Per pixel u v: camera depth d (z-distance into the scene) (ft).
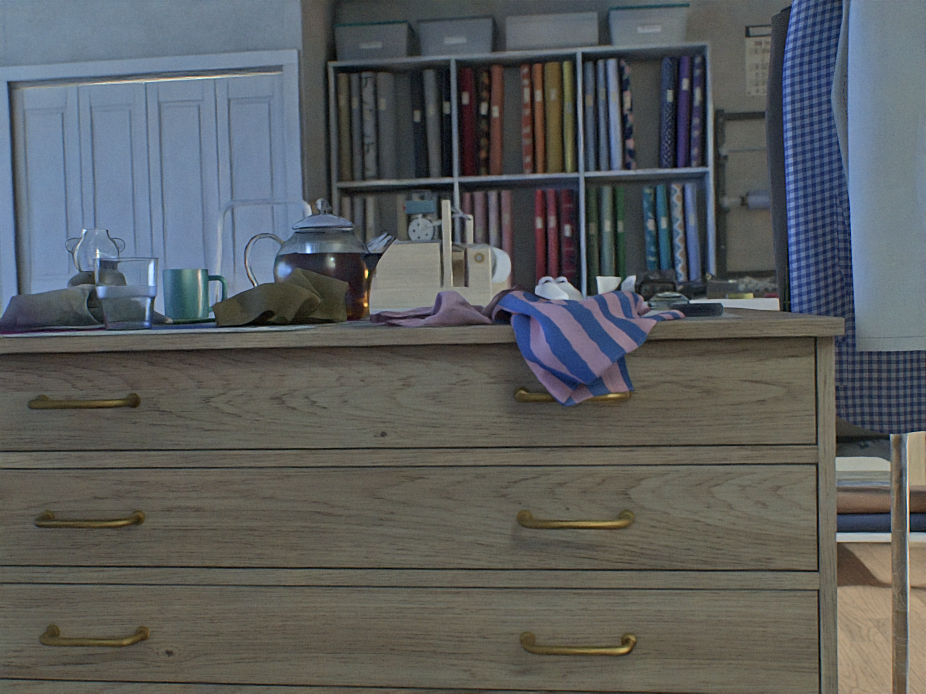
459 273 12.540
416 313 4.093
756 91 17.540
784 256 5.564
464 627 3.739
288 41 16.179
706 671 3.637
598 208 17.839
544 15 17.165
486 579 3.720
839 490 10.566
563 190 17.155
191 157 16.542
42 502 3.921
